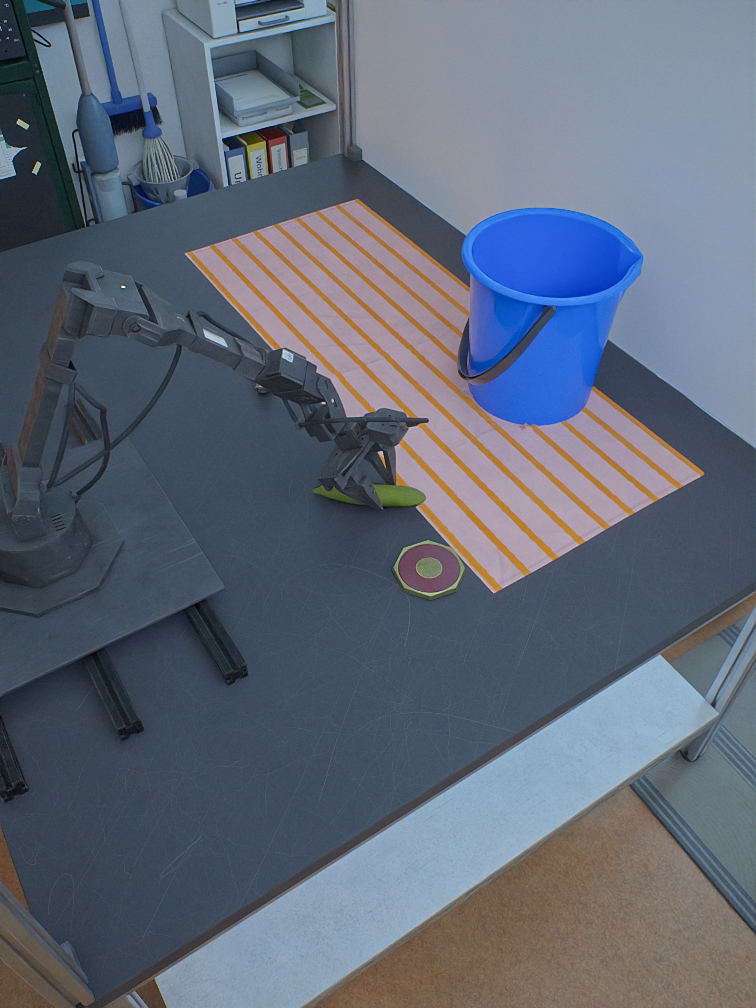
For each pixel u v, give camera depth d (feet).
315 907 4.789
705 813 5.905
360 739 3.491
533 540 4.203
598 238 4.589
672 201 4.460
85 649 3.644
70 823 3.258
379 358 5.174
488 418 4.810
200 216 6.331
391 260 5.917
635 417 4.818
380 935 4.690
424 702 3.604
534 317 4.206
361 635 3.832
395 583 4.029
